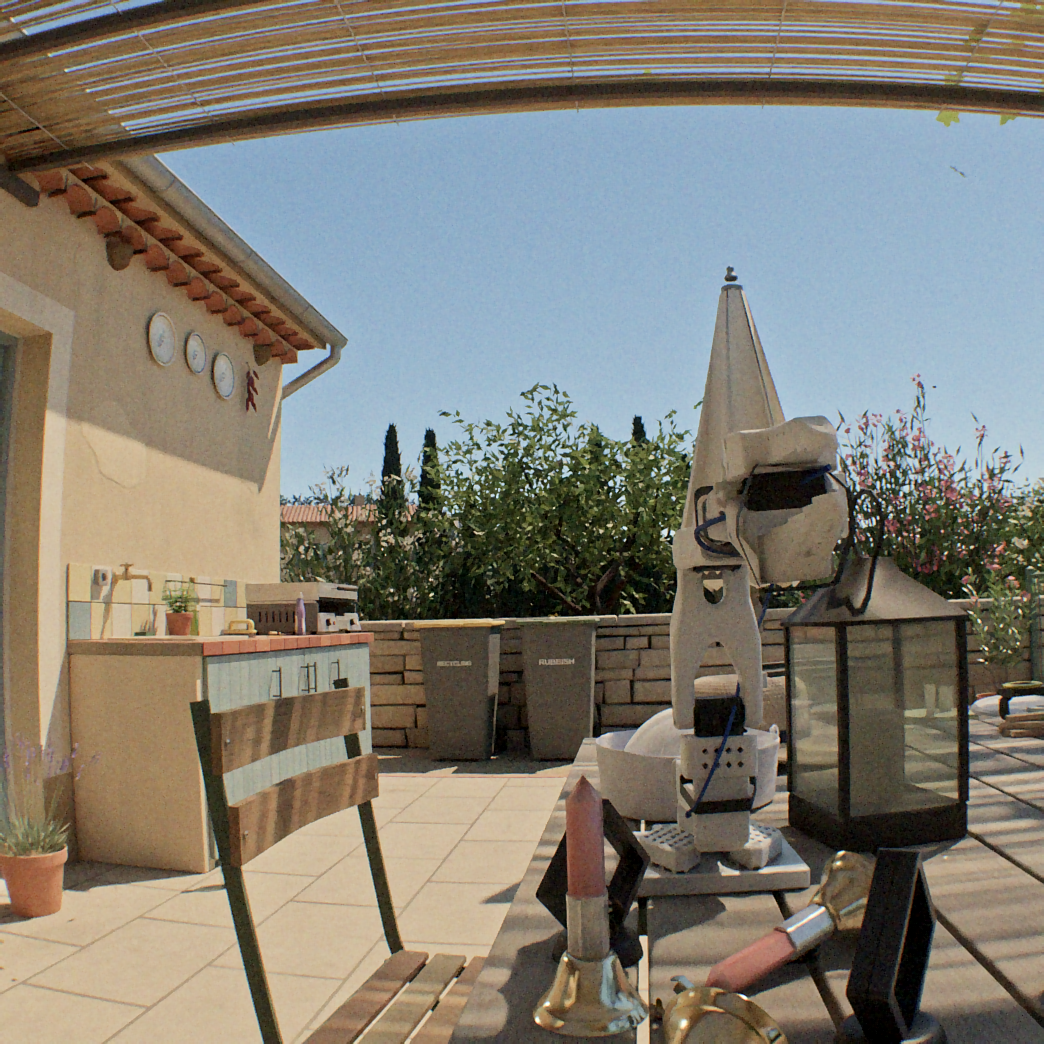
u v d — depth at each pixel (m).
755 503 0.360
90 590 3.317
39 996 1.815
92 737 3.106
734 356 3.774
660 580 39.836
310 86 2.482
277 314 4.859
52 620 3.064
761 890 0.591
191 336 4.210
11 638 2.986
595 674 6.263
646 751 0.865
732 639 0.597
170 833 3.032
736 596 0.600
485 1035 0.386
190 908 2.601
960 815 0.676
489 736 5.758
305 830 3.750
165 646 3.095
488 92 2.521
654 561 9.095
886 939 0.316
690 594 0.603
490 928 2.494
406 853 3.381
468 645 5.710
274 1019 0.853
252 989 0.860
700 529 0.426
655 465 8.107
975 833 0.687
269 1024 0.852
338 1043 0.898
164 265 3.789
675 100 2.583
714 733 0.591
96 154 2.680
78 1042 1.608
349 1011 0.987
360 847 3.472
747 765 0.580
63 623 3.135
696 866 0.613
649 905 0.579
